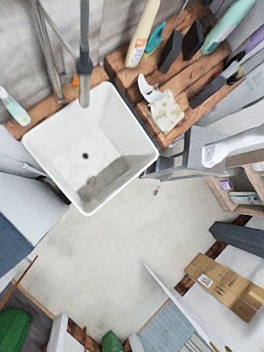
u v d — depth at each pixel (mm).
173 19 552
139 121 589
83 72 234
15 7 238
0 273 338
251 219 1694
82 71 233
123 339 1499
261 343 917
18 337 1065
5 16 239
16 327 1102
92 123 745
